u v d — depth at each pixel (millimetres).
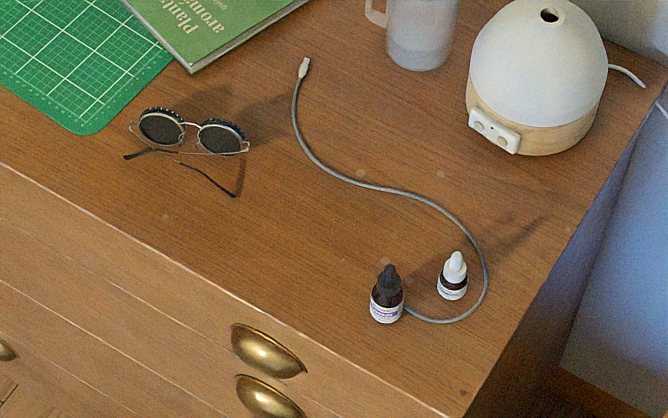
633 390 2274
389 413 1502
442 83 1610
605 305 2127
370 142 1566
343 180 1538
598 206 1721
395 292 1398
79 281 1735
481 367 1421
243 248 1491
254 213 1514
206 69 1617
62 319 1887
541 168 1550
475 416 1608
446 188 1534
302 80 1610
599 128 1580
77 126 1569
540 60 1461
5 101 1589
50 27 1643
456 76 1616
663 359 2151
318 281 1471
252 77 1611
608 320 2155
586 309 2166
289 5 1655
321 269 1479
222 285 1467
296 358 1525
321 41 1641
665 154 1777
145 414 2004
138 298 1667
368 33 1648
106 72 1609
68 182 1532
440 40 1577
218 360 1671
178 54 1609
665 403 2248
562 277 1736
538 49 1461
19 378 2239
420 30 1548
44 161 1547
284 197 1526
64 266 1724
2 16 1651
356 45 1638
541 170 1549
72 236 1631
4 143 1559
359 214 1515
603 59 1503
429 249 1493
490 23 1511
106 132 1568
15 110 1583
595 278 2086
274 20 1649
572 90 1476
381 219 1512
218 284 1468
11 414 2375
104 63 1616
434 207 1521
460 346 1433
